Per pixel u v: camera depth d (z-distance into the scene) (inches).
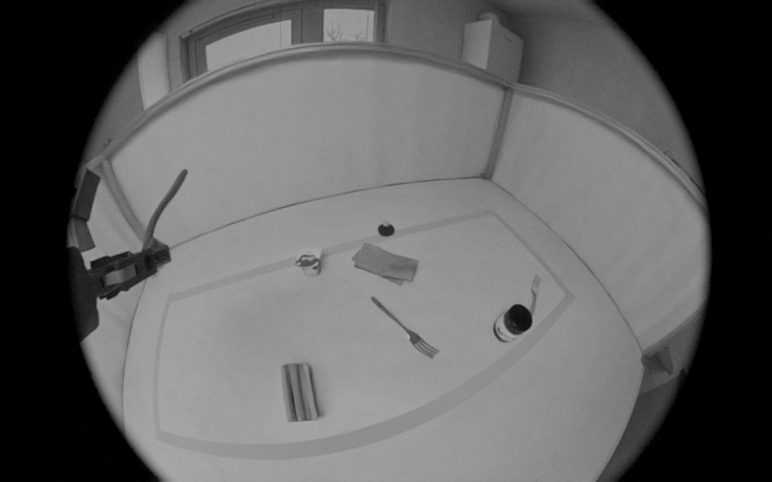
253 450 6.41
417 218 25.76
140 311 10.38
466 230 24.58
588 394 8.31
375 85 19.20
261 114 16.27
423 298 17.29
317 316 15.47
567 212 22.92
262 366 11.61
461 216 26.80
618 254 14.57
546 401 9.42
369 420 9.92
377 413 10.33
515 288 18.13
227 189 20.42
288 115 17.97
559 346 12.88
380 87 19.68
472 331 14.96
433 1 19.28
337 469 6.91
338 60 15.09
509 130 28.60
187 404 6.66
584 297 16.72
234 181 20.30
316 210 26.36
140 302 11.22
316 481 5.88
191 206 18.29
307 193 27.30
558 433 6.81
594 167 15.53
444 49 32.47
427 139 28.25
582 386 9.19
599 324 13.57
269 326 14.20
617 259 14.86
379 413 10.34
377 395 11.30
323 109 19.39
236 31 13.56
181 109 9.18
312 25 21.51
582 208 19.84
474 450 7.84
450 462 7.39
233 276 17.41
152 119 6.60
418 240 22.70
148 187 11.51
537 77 30.11
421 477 6.68
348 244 21.74
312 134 21.21
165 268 16.48
